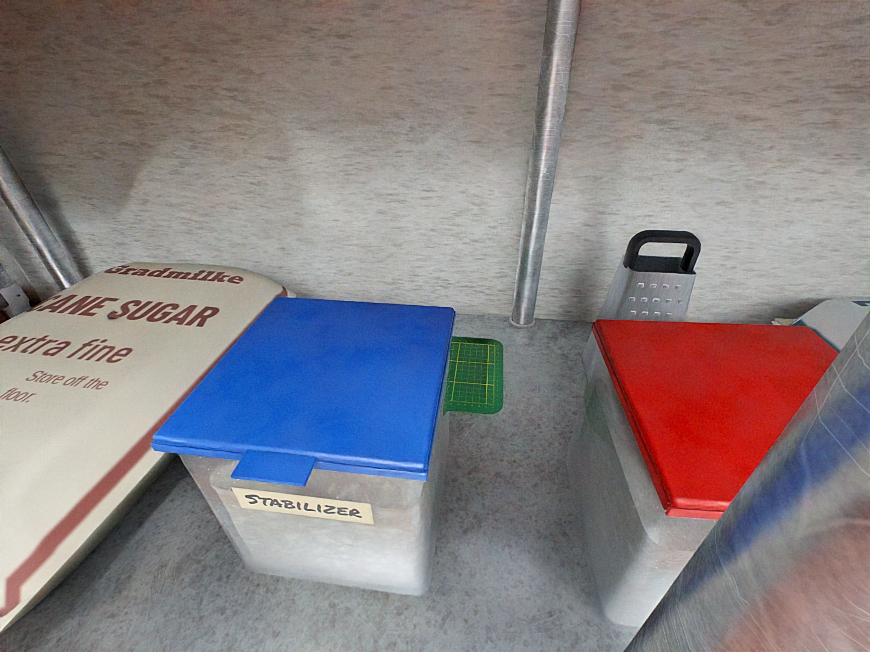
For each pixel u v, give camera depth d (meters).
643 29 0.537
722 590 0.082
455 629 0.363
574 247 0.721
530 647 0.352
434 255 0.767
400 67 0.599
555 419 0.563
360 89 0.623
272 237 0.792
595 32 0.545
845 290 0.701
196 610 0.378
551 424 0.555
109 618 0.374
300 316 0.405
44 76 0.675
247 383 0.326
